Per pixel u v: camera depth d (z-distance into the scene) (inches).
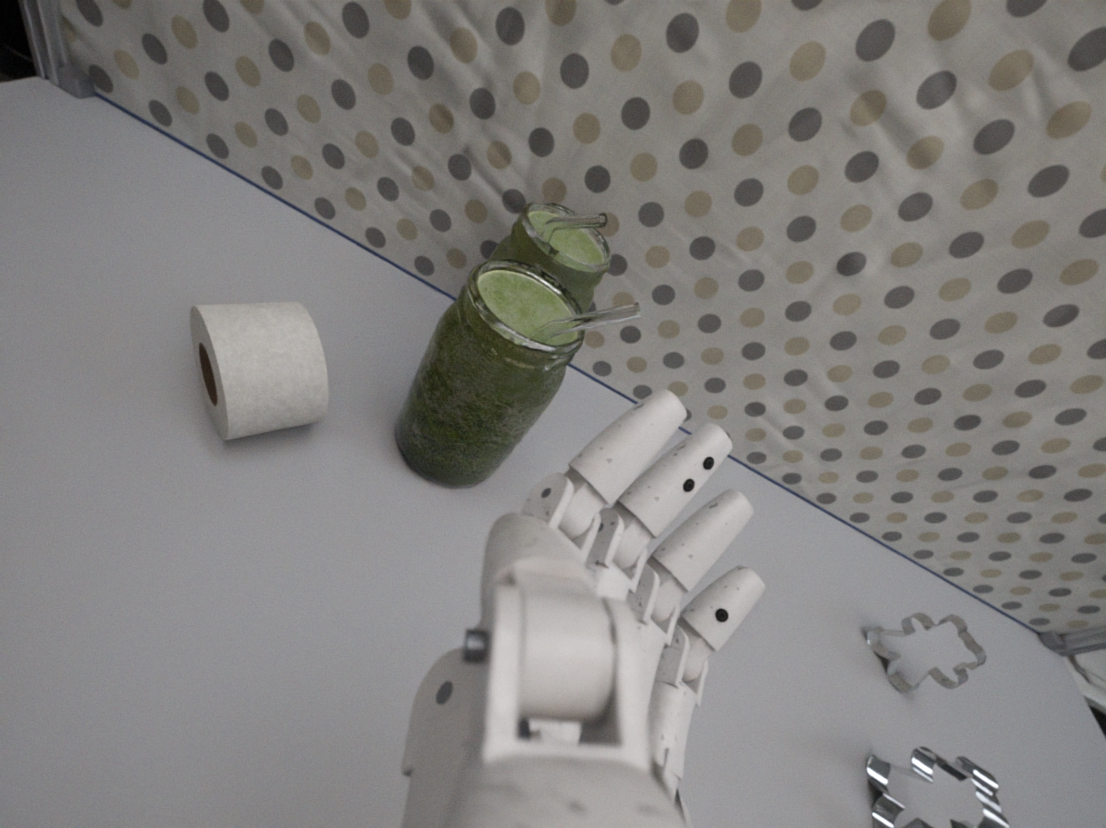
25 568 9.90
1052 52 12.22
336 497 13.73
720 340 19.75
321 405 12.94
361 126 17.23
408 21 14.82
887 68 13.11
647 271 18.47
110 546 10.74
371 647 11.93
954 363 18.20
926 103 13.41
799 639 18.82
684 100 14.60
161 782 9.03
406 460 15.48
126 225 15.85
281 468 13.50
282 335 11.96
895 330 17.86
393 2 14.58
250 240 17.94
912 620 22.99
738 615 5.27
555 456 18.59
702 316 19.21
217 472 12.67
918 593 24.60
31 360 12.21
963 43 12.46
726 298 18.49
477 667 1.97
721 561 19.38
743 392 21.20
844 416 20.87
